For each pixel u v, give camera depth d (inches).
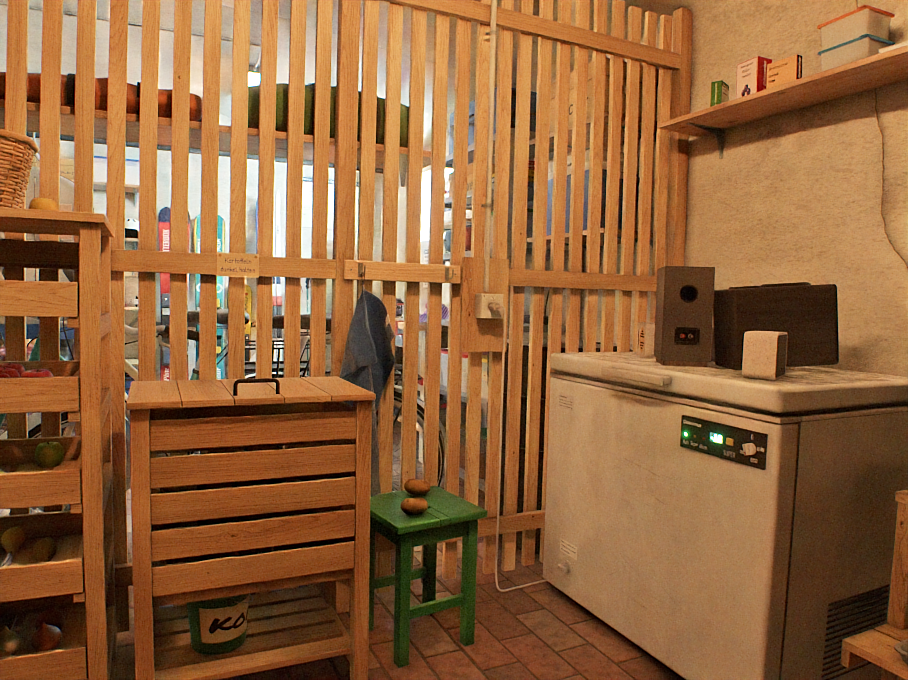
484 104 88.33
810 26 83.49
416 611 72.01
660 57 99.68
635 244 115.45
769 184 89.74
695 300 74.37
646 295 102.75
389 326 79.23
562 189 94.65
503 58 89.13
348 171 79.73
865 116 77.14
